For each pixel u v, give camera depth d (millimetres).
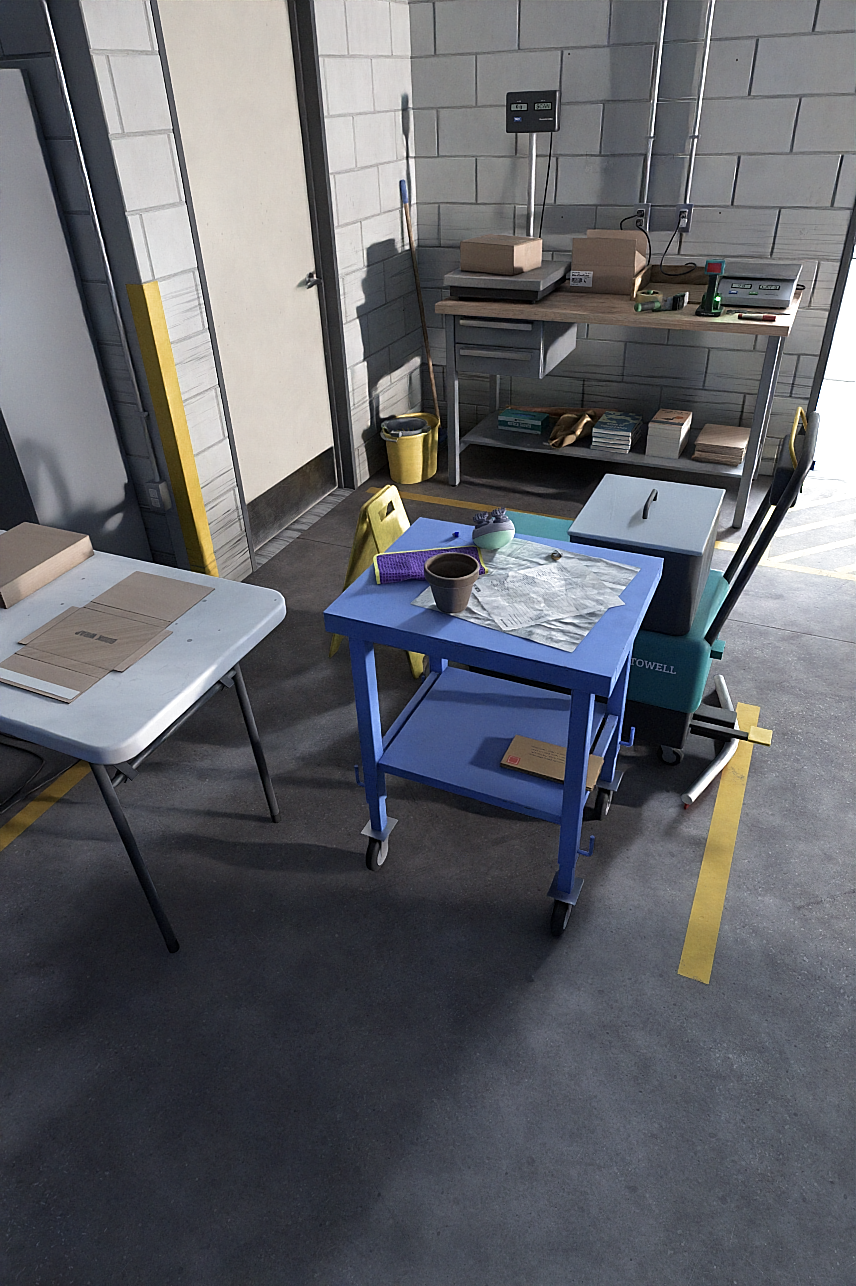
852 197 3410
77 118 2400
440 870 2145
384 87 3669
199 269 2836
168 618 1832
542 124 3581
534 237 4018
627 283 3640
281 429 3651
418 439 4104
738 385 3985
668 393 4146
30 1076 1731
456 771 1924
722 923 1979
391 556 1910
